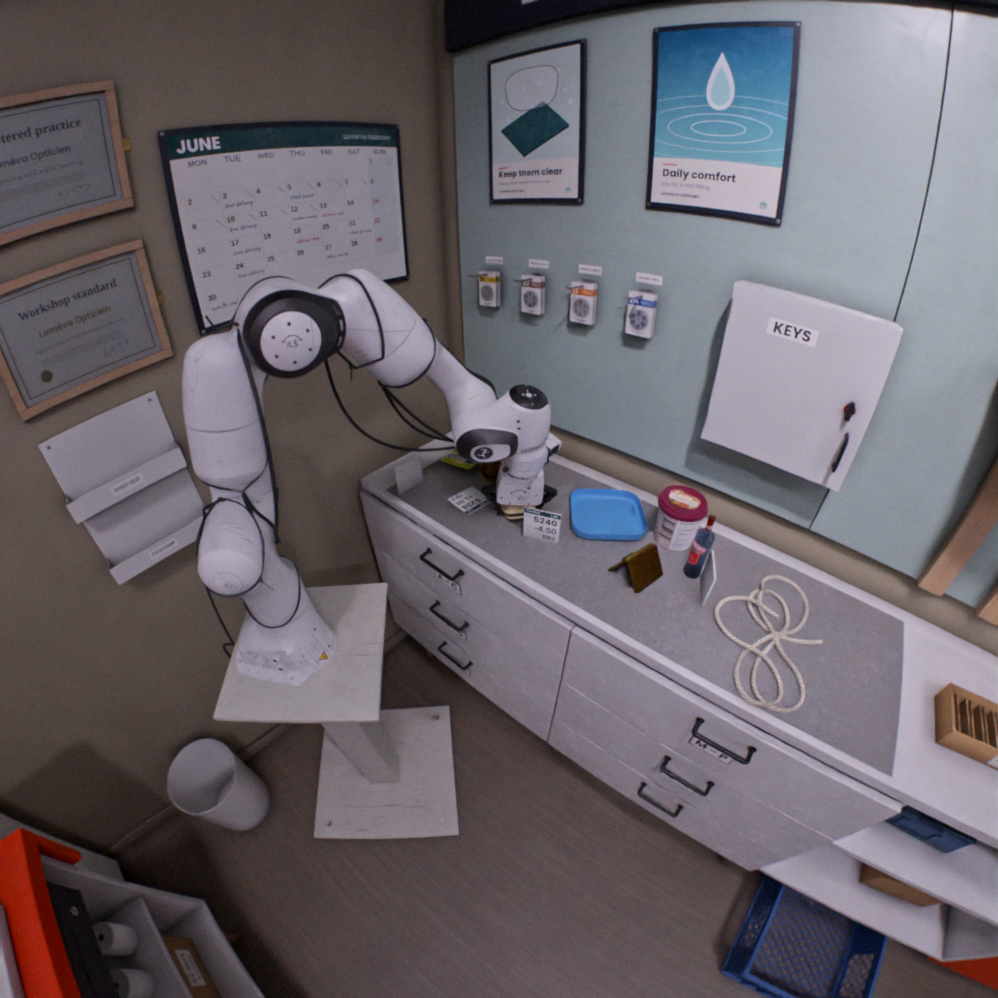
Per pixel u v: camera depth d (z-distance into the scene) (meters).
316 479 1.151
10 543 0.558
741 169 0.569
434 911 0.921
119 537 0.755
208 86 0.522
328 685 0.738
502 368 1.209
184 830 1.020
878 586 0.742
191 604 0.958
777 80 0.442
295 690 0.724
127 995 0.331
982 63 0.228
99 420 0.649
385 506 1.110
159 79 0.452
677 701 0.674
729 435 0.775
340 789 1.218
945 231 0.397
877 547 0.700
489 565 0.910
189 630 0.973
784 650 0.675
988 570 0.531
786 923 0.772
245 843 1.029
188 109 0.522
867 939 0.616
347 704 0.708
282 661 0.727
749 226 0.621
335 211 0.854
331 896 0.933
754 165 0.551
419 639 1.425
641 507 0.998
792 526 0.849
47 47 0.285
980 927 0.388
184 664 0.986
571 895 0.955
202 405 0.444
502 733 1.420
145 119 0.476
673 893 0.923
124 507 0.747
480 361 1.253
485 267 1.069
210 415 0.452
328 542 1.270
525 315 1.065
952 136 0.318
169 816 1.042
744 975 0.615
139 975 0.384
